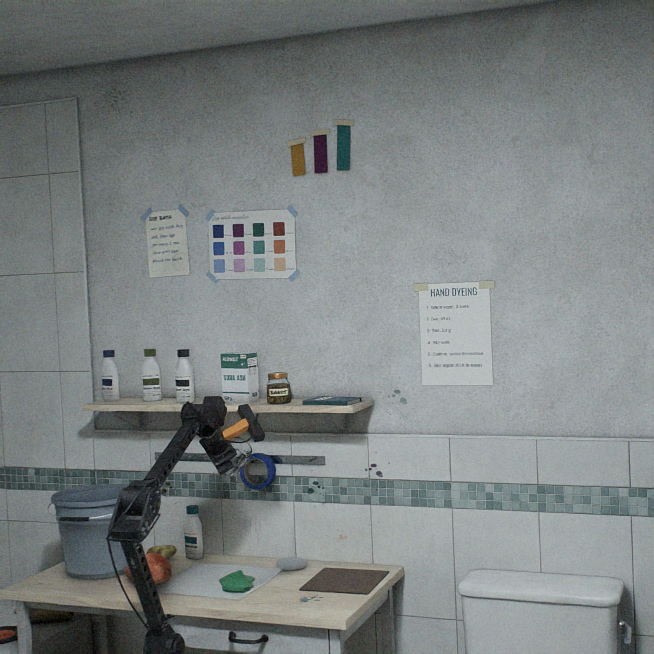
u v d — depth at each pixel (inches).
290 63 124.16
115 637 137.59
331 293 123.96
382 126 120.43
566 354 114.26
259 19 114.70
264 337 127.52
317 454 125.42
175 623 112.35
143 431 134.09
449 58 117.09
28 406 140.55
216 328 129.86
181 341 131.79
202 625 111.13
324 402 118.45
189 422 107.52
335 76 122.18
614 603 106.54
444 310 118.91
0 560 143.79
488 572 116.07
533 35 113.55
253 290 127.69
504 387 116.99
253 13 111.98
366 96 120.93
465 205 117.41
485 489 118.09
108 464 136.41
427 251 119.34
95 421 137.22
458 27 116.52
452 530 119.84
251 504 129.07
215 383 130.37
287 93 124.52
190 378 126.23
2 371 141.82
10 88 139.07
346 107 121.90
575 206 112.98
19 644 120.18
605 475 113.10
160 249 132.02
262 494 128.44
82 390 137.22
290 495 127.05
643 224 110.50
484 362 117.56
